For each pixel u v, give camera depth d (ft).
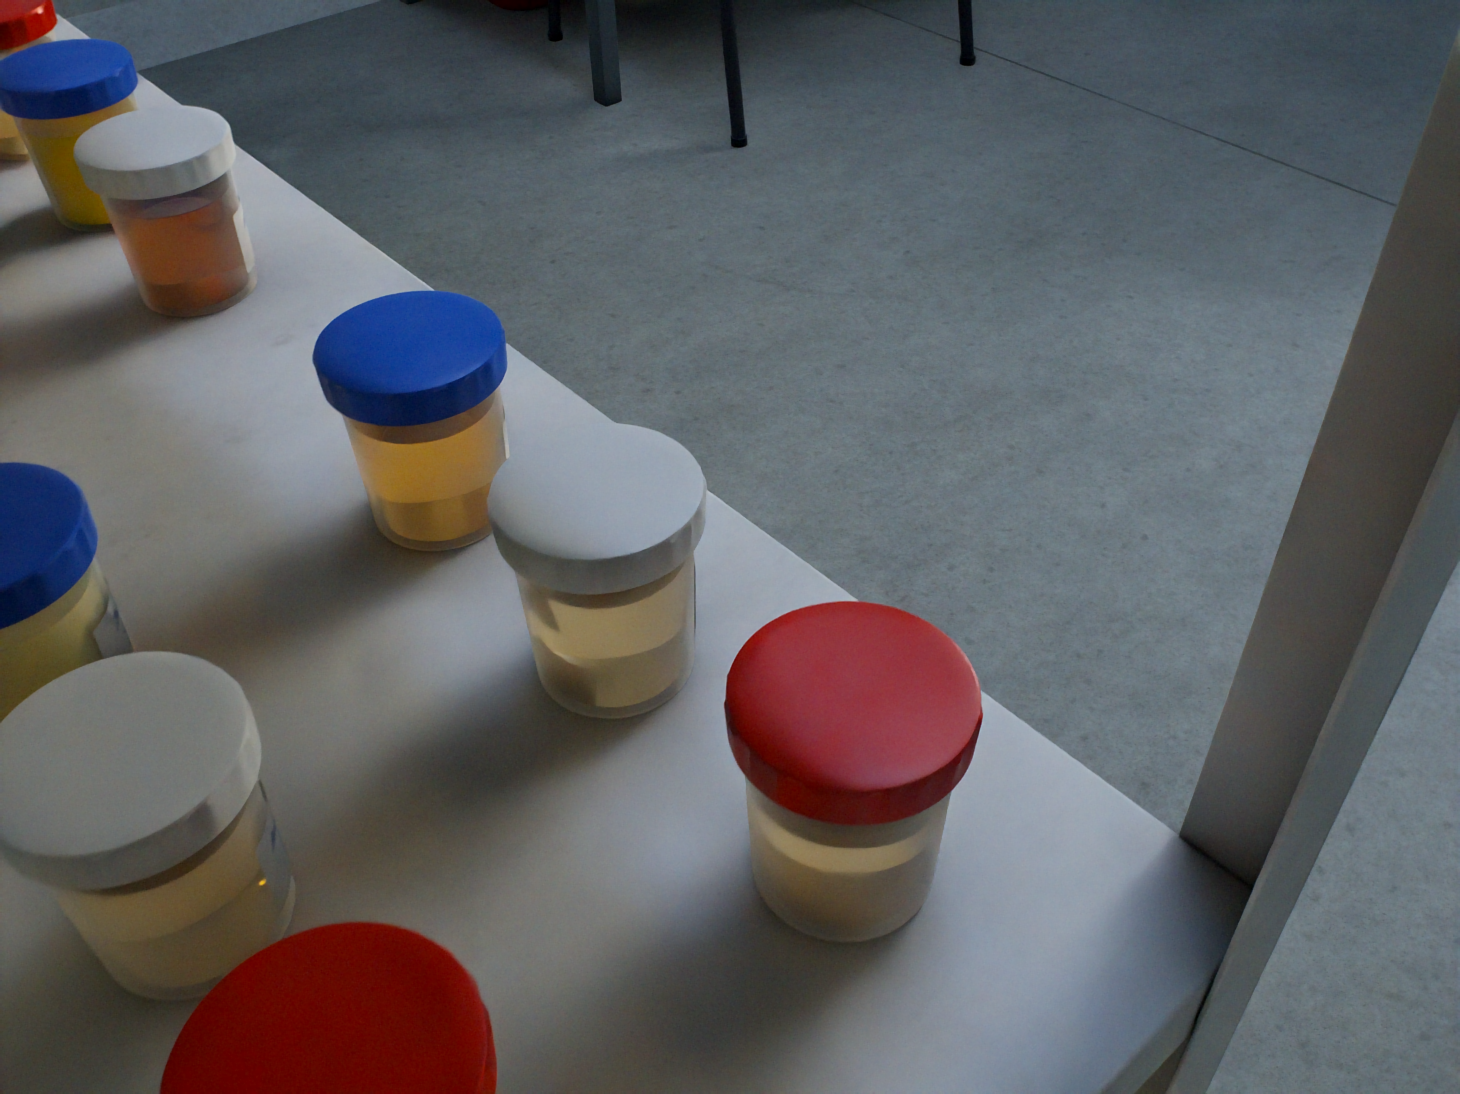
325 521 1.564
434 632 1.426
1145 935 1.141
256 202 2.154
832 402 4.495
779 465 4.248
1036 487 4.145
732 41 5.686
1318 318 4.825
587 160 5.862
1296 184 5.584
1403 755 3.343
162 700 1.045
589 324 4.879
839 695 1.036
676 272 5.142
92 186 1.768
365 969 0.868
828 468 4.233
